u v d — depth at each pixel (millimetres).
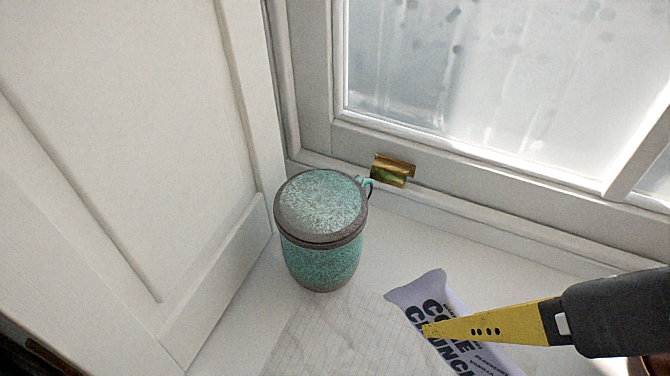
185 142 318
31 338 267
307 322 463
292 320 465
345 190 411
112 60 238
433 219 525
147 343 349
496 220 486
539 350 443
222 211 399
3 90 194
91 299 276
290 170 575
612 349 206
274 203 410
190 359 428
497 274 495
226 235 429
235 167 396
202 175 351
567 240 467
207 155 349
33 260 229
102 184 259
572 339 219
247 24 338
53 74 210
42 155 223
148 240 314
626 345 203
